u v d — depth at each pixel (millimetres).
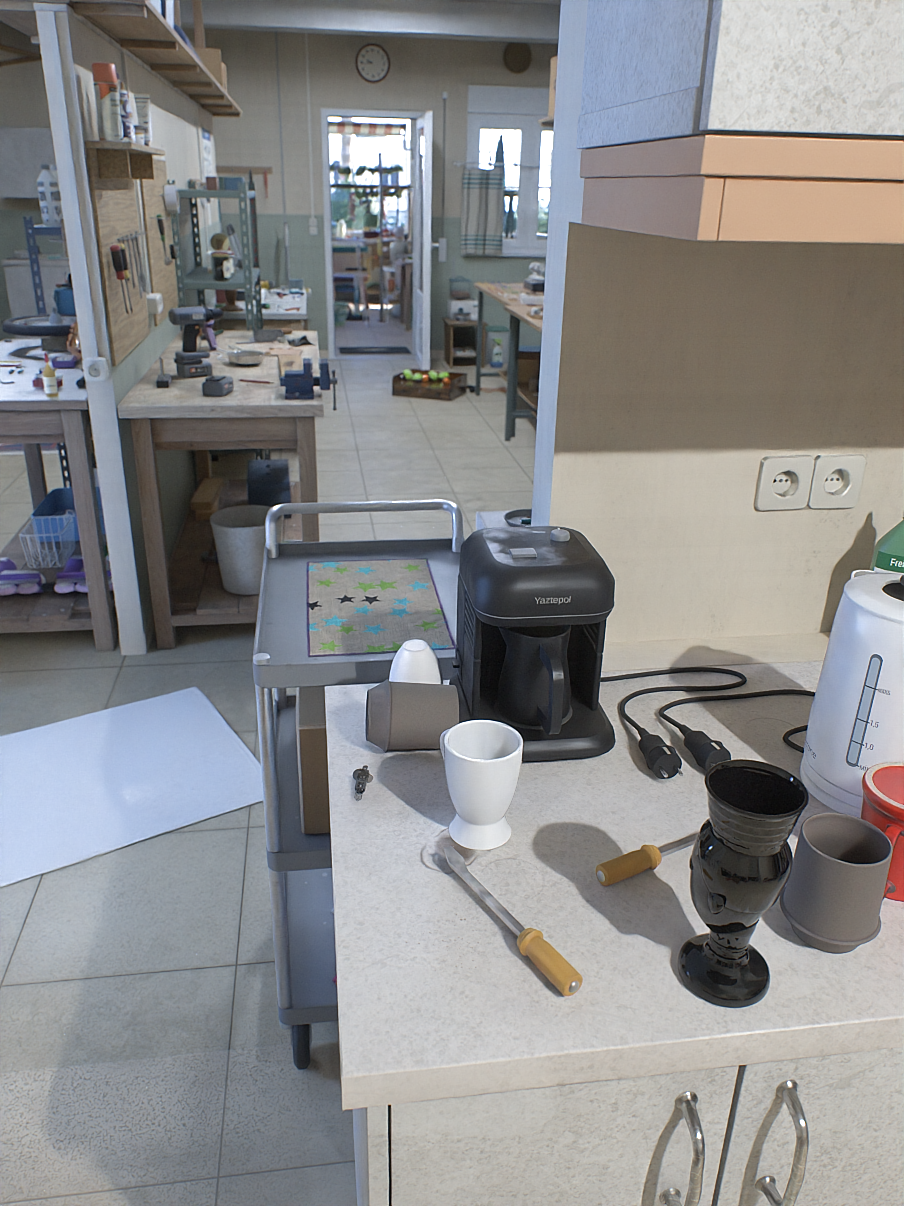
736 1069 831
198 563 3756
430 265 8110
